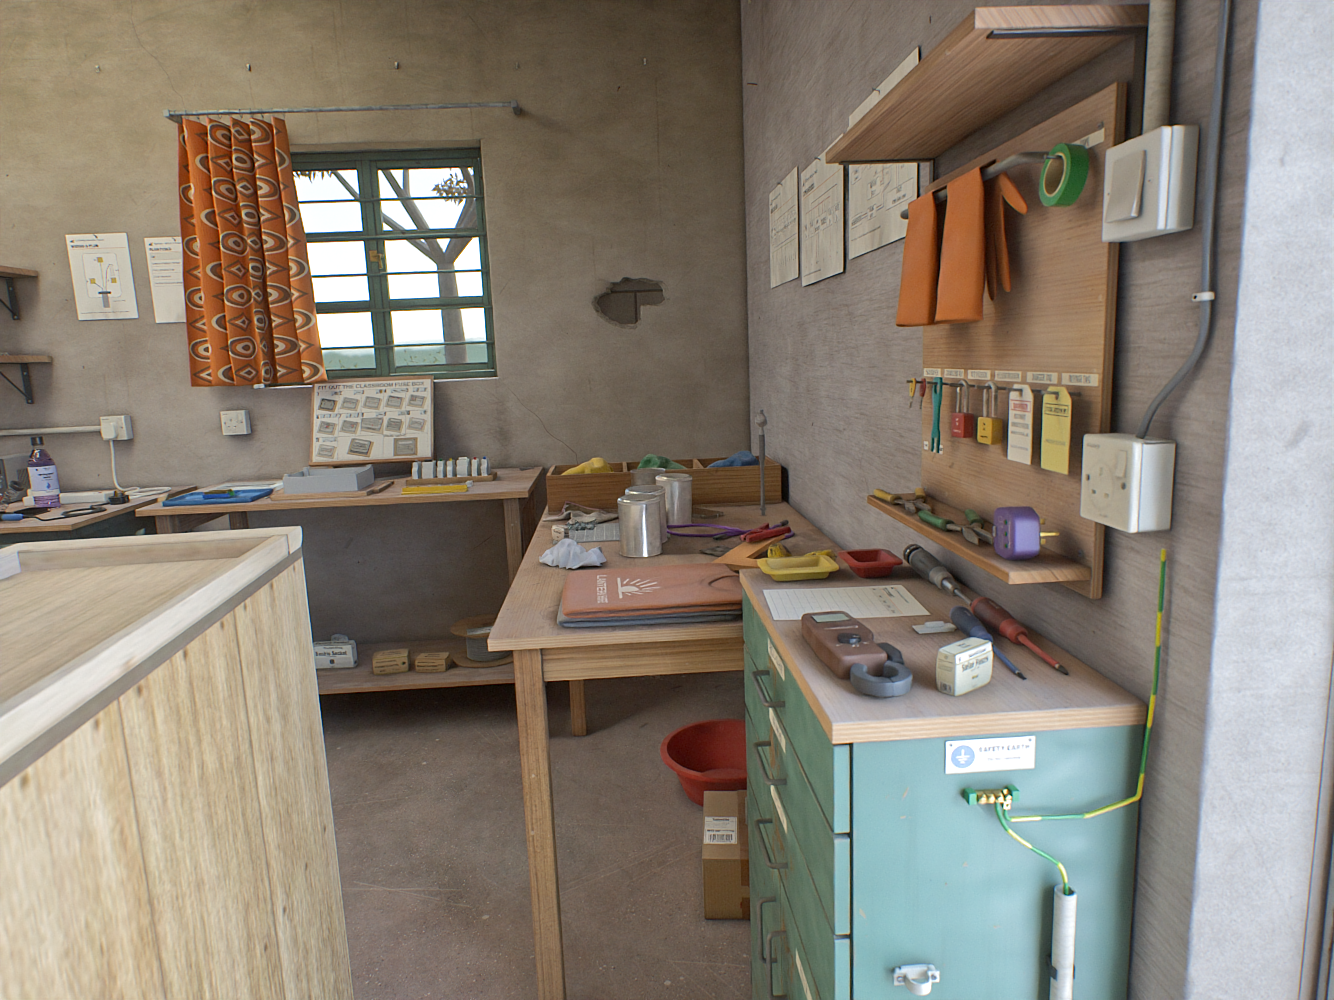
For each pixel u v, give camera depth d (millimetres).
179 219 2910
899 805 843
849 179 1759
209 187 2916
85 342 3065
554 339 3153
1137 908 875
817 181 2023
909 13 1390
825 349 2048
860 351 1756
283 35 2930
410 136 3007
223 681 1062
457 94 2993
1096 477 838
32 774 683
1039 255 967
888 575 1327
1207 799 770
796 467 2451
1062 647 1002
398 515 3234
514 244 3088
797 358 2365
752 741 1384
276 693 1245
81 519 2505
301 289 2961
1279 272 692
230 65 2937
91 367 3081
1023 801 849
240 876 1078
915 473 1468
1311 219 686
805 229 2169
